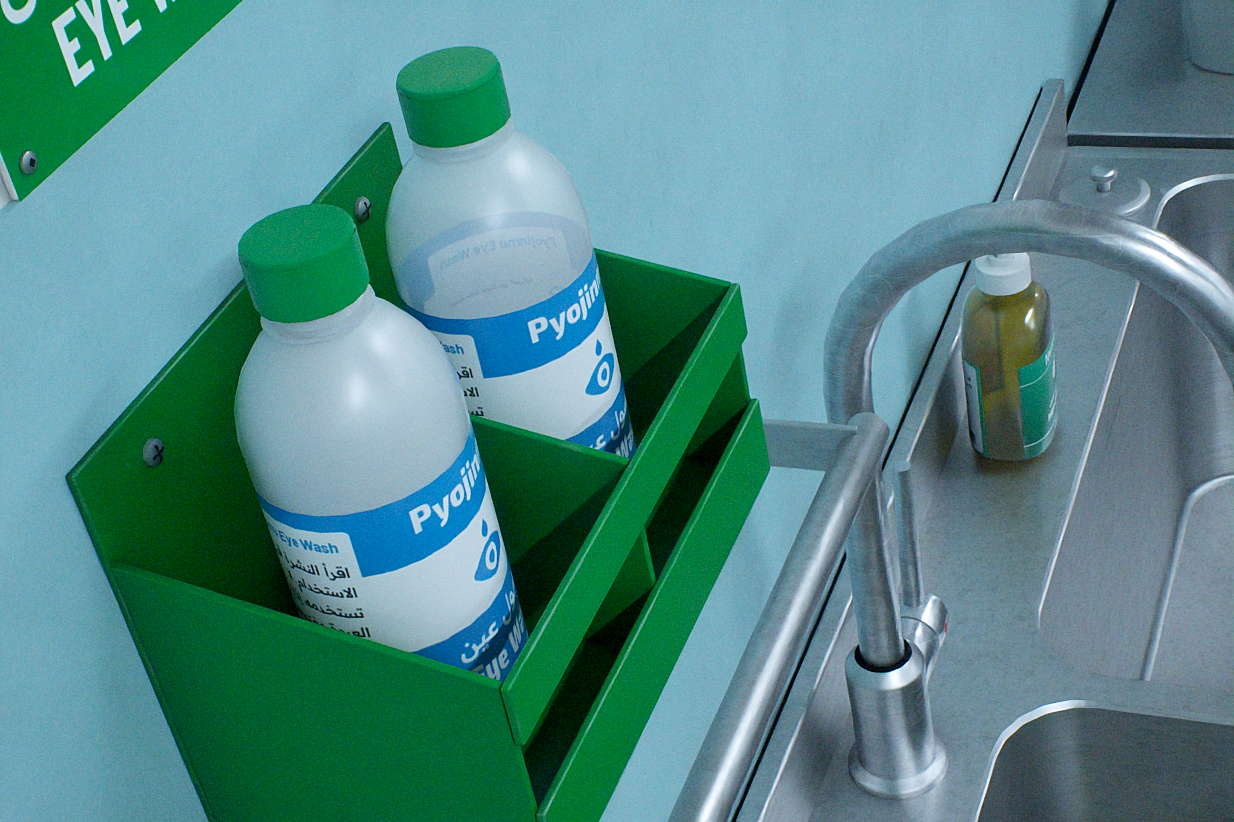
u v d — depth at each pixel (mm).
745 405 663
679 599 608
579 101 789
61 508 515
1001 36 1452
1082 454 1299
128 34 521
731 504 645
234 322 575
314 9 608
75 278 513
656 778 920
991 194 1459
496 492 595
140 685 551
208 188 564
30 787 511
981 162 1423
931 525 1266
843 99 1110
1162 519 1579
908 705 1057
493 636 556
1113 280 1452
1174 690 1116
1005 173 1497
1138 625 1498
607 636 616
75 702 526
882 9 1167
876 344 1207
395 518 519
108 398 529
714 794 704
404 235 580
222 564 578
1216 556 1614
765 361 1019
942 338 1324
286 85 597
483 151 569
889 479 1213
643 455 573
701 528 621
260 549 596
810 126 1059
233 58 571
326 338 503
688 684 950
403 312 527
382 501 515
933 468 1284
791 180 1037
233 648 532
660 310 652
